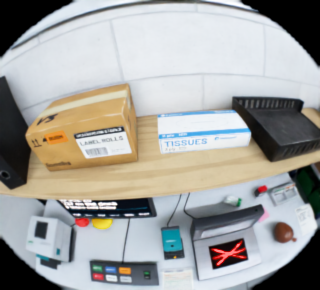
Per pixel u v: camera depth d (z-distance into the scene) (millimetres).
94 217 621
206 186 300
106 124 289
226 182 298
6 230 468
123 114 286
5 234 444
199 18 297
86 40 327
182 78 443
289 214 623
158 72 426
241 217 527
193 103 507
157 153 383
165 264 564
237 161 334
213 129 356
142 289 454
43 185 334
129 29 320
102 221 684
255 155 339
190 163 348
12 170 295
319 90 429
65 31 289
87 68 393
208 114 409
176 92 476
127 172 347
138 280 484
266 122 431
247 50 362
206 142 356
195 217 751
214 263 503
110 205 551
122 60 390
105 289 445
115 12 273
